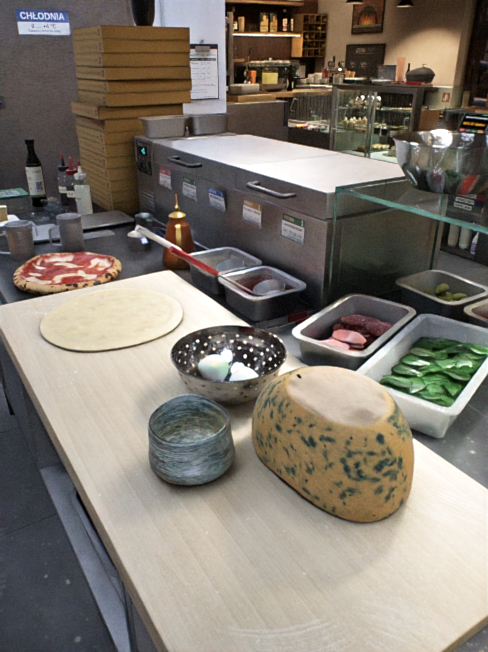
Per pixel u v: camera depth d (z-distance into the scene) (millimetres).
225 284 1257
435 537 651
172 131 1924
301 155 1597
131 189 2062
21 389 1775
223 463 722
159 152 1828
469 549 635
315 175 1328
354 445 633
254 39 7900
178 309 1216
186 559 624
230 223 1531
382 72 4886
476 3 6362
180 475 703
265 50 8060
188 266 1534
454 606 570
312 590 587
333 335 1072
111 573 1345
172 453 696
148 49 1905
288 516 682
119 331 1130
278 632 544
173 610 566
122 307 1239
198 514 685
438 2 6554
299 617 559
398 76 4531
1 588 1661
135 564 618
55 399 916
